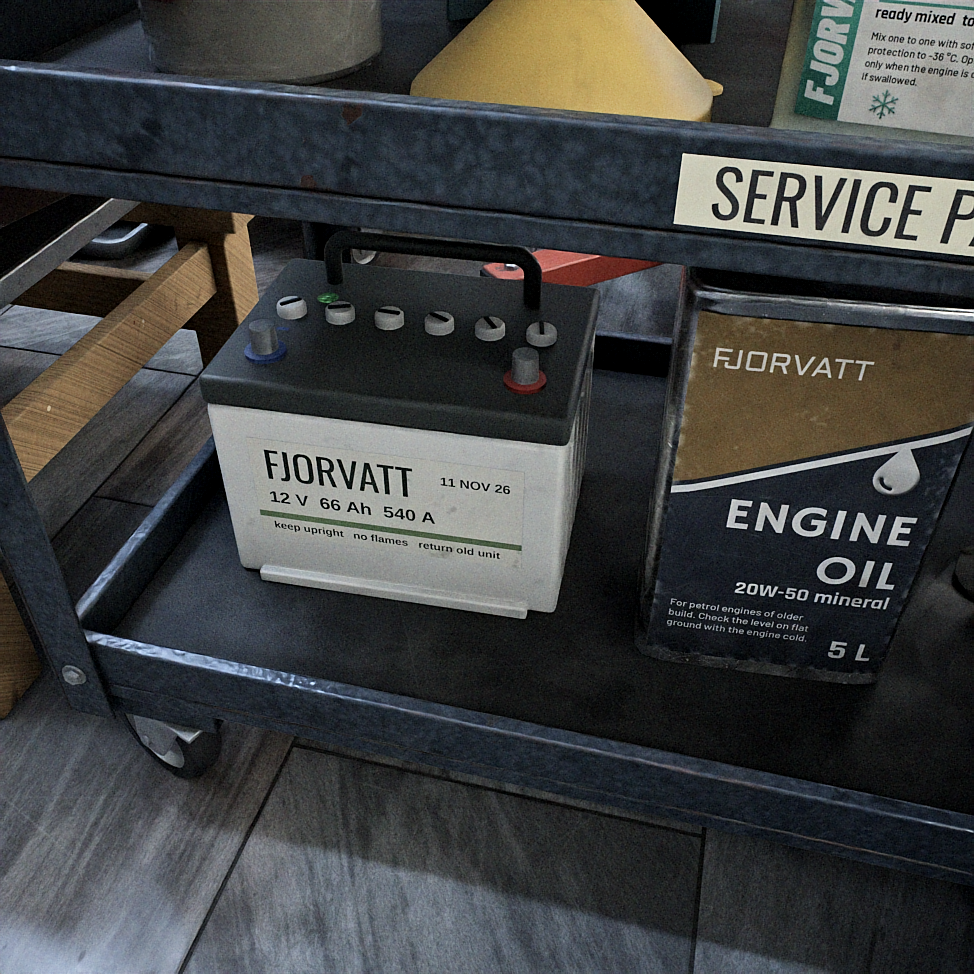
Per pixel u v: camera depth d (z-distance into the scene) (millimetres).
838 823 557
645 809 595
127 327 956
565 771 591
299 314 686
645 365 951
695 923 707
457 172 371
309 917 707
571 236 376
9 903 713
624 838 757
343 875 732
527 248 1551
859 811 546
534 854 746
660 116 407
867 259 353
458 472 636
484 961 683
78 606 660
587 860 742
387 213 389
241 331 672
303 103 370
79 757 811
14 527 570
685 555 608
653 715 636
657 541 613
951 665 671
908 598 610
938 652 680
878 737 624
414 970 678
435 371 635
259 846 750
